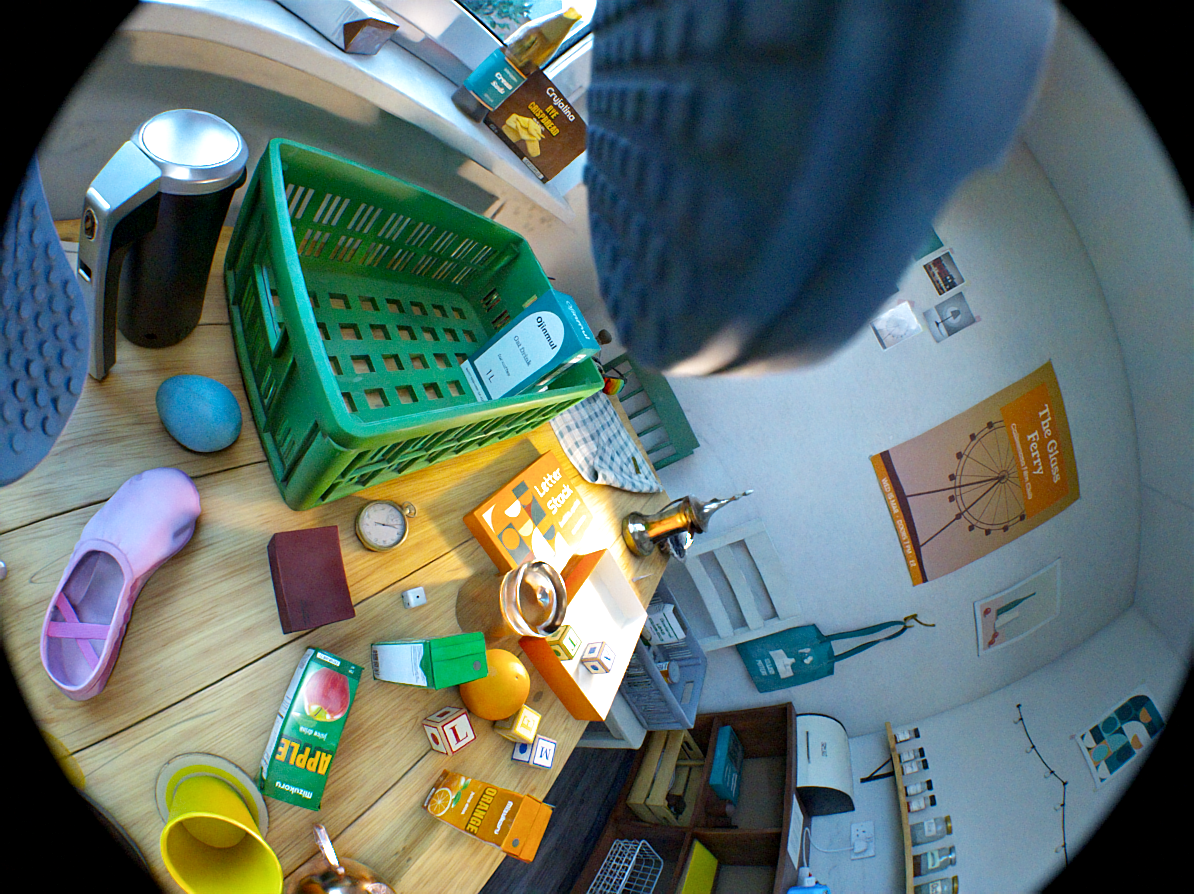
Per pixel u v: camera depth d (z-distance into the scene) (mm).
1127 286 314
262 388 235
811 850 650
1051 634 620
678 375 1098
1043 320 580
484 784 208
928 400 796
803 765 831
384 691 241
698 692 893
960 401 752
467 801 195
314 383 172
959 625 809
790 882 472
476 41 329
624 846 848
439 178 421
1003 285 628
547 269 815
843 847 597
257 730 145
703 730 1248
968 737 665
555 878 703
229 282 234
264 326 197
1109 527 495
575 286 973
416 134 334
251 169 238
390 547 303
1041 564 654
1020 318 620
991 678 744
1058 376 581
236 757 120
